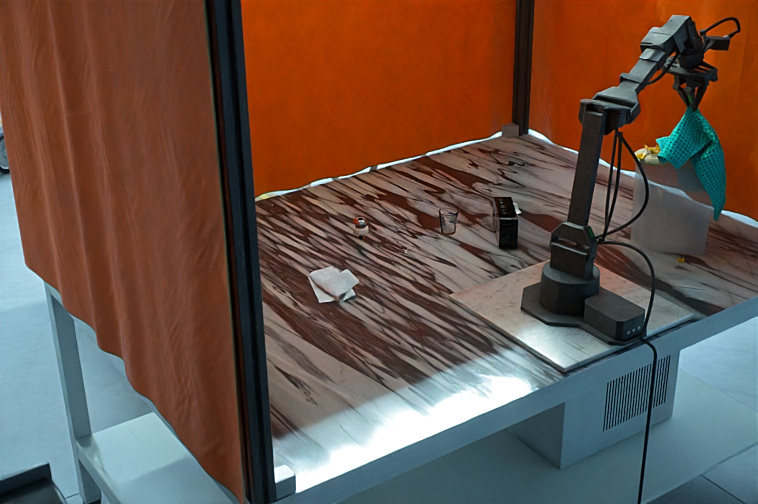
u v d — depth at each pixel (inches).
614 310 87.40
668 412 112.07
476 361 85.84
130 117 68.96
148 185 69.34
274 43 111.05
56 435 127.59
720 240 104.87
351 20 114.91
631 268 99.88
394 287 97.42
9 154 97.24
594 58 121.50
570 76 124.65
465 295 94.64
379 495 102.07
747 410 113.41
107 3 66.93
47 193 89.92
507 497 101.44
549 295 90.86
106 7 67.27
